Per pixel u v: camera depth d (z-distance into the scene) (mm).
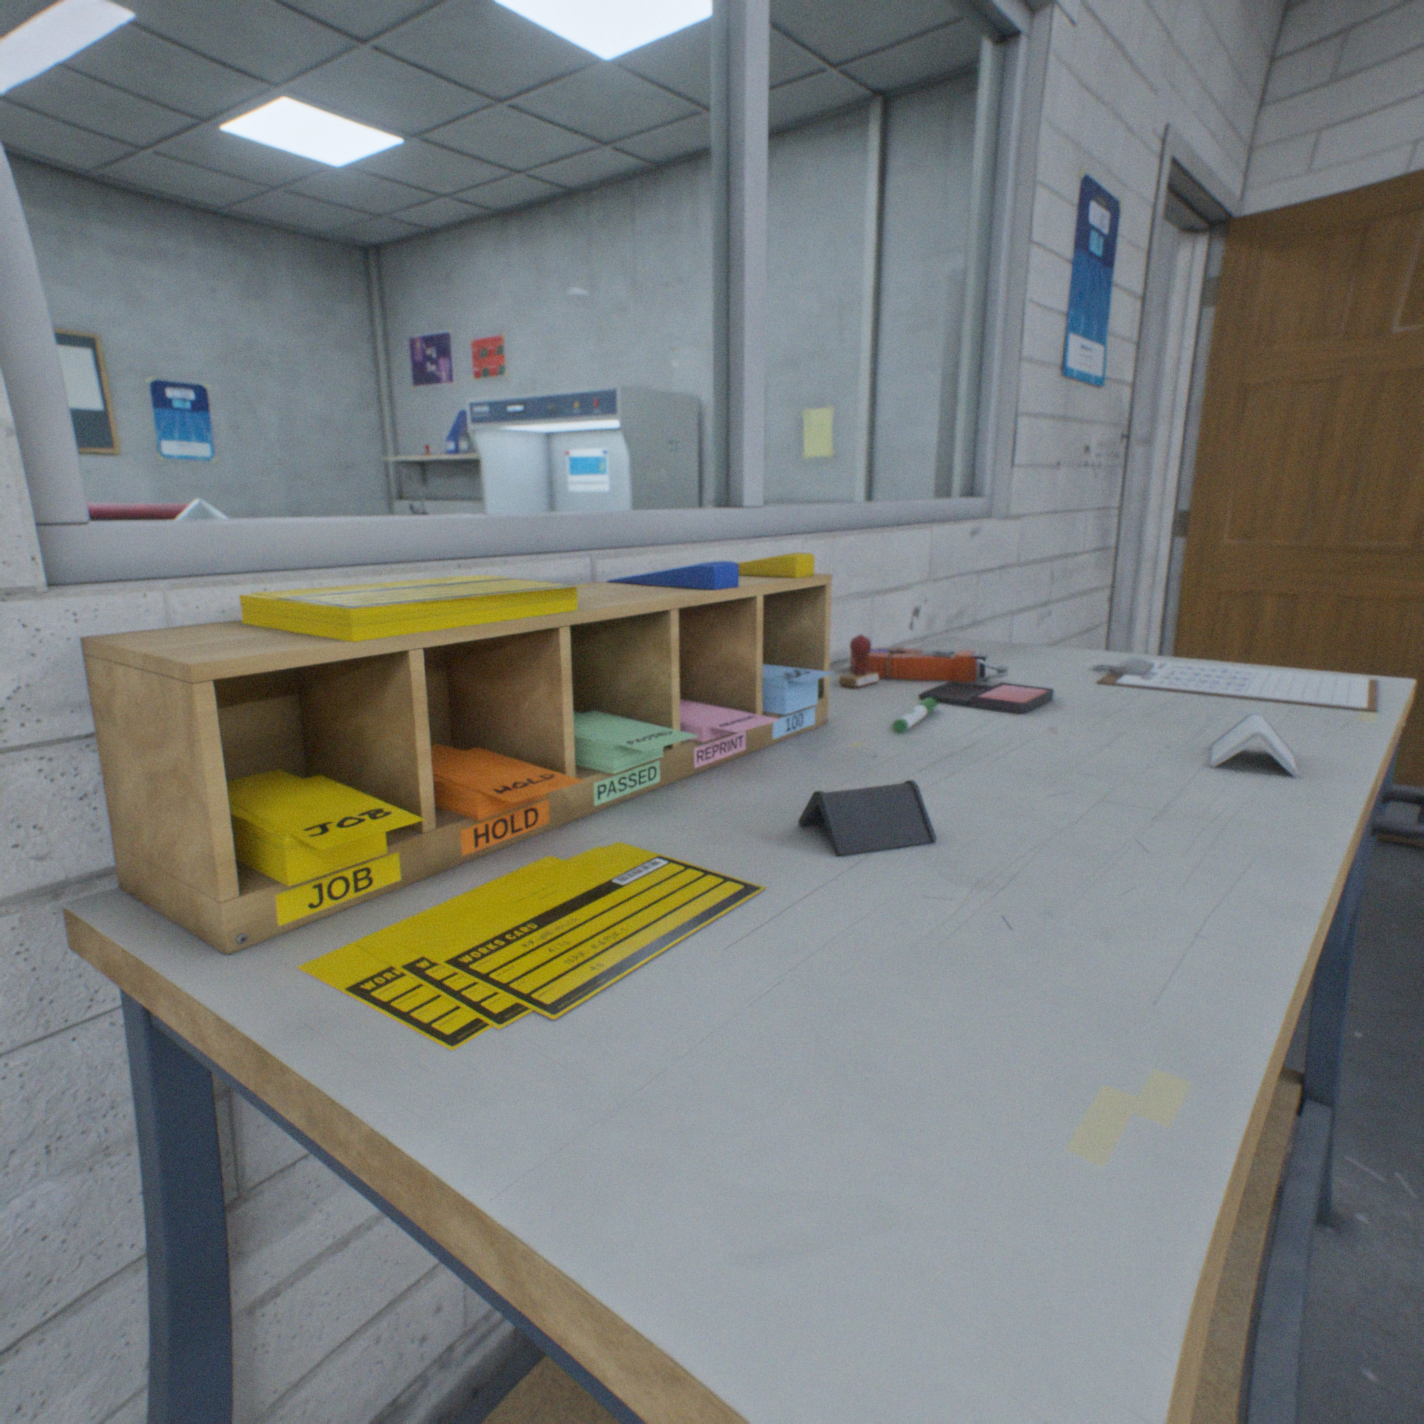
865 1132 424
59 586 697
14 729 657
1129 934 608
